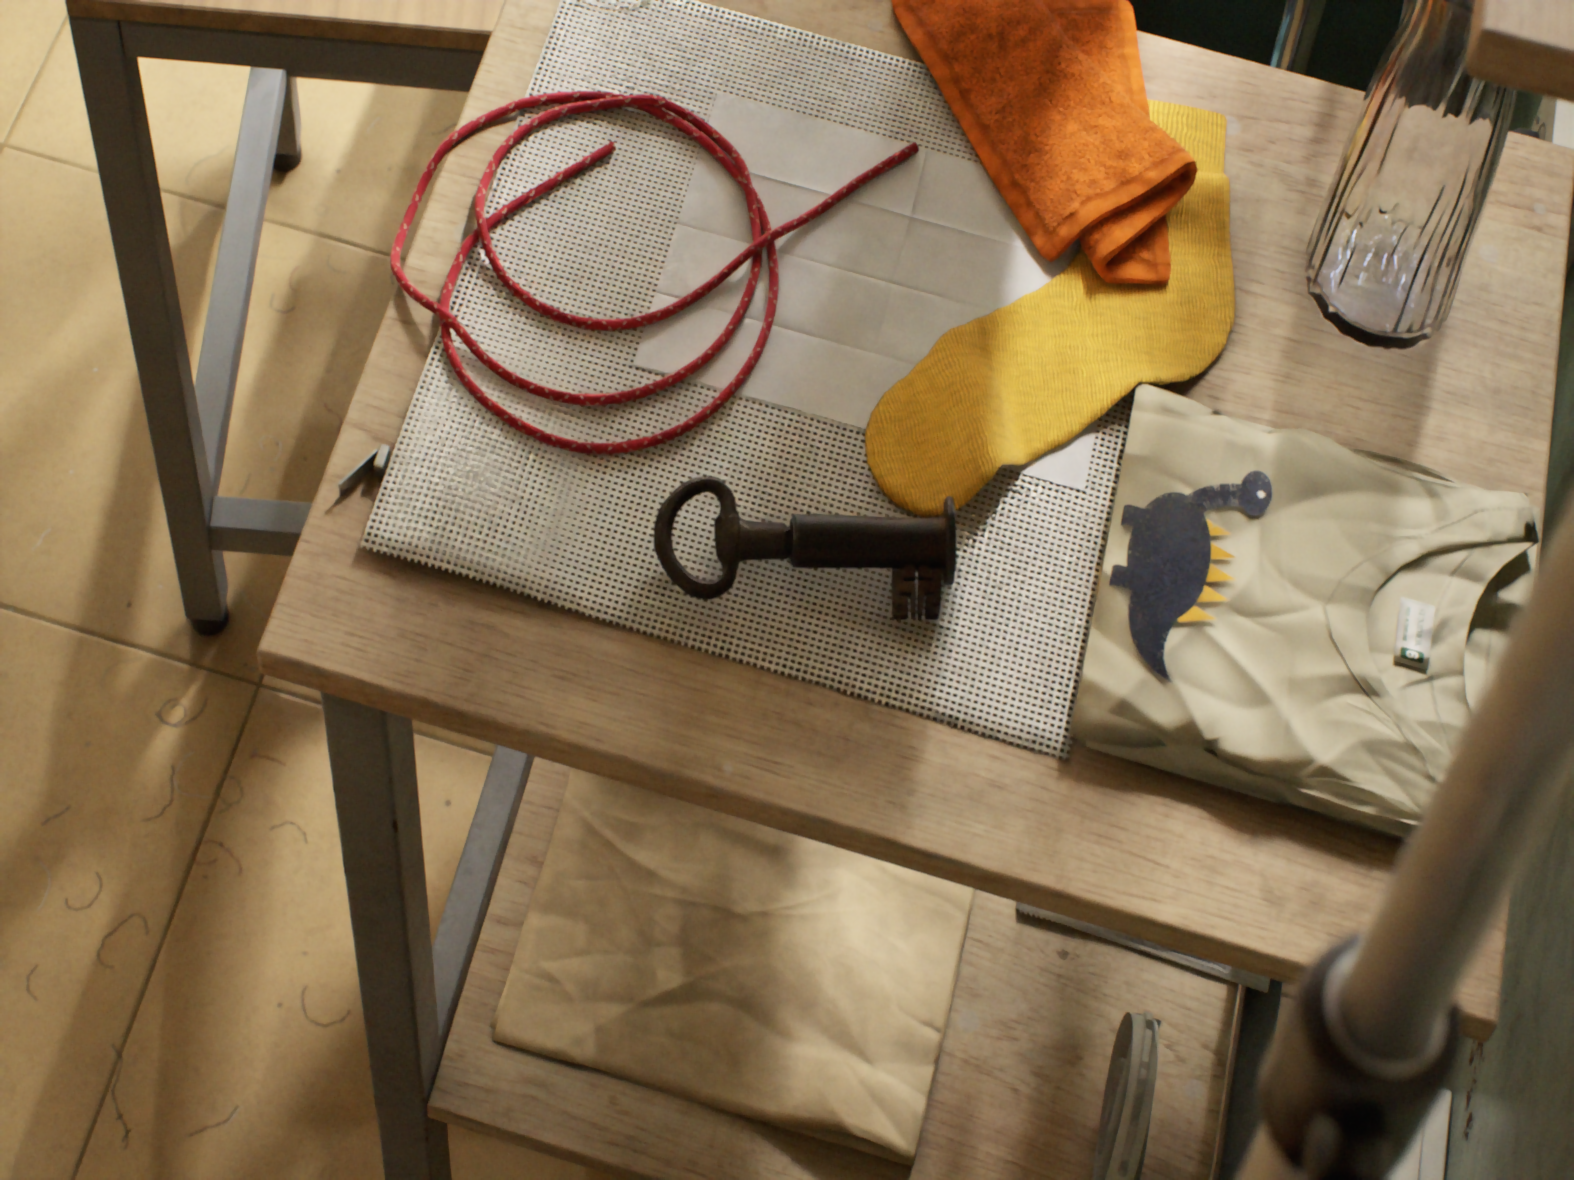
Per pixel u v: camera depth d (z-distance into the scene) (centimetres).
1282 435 130.2
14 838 201.7
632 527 127.0
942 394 130.8
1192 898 119.2
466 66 162.8
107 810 203.4
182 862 201.7
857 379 132.2
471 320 132.4
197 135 237.4
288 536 201.1
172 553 215.4
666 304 133.7
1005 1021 166.4
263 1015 195.9
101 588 213.3
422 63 162.8
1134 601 124.3
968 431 128.8
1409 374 134.9
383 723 128.2
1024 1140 162.6
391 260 134.4
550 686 122.4
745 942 167.7
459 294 133.2
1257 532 127.0
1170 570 125.3
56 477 218.3
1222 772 121.5
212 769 205.8
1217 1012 167.7
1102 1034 166.4
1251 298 136.7
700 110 140.5
